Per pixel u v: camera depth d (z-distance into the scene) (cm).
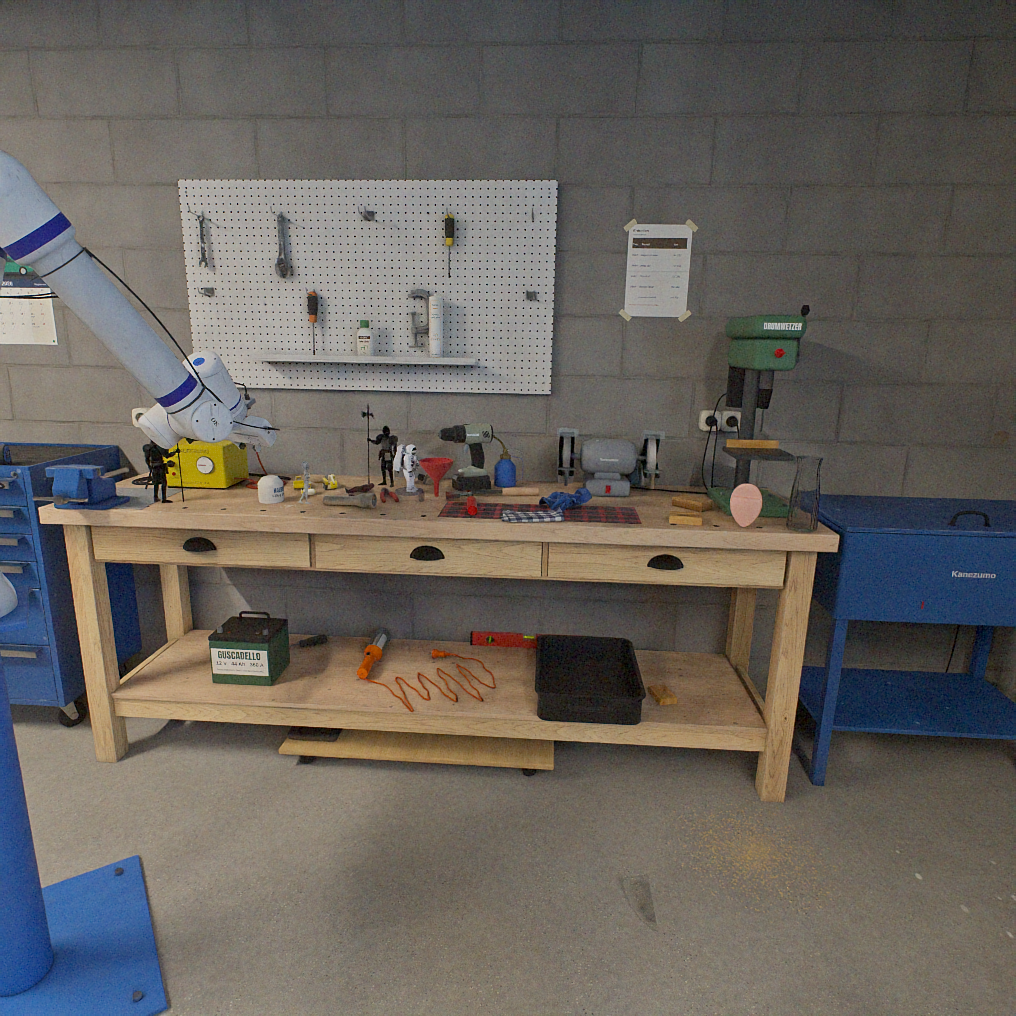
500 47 217.6
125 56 226.1
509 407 244.7
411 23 217.8
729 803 209.6
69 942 156.3
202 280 239.4
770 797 210.2
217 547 204.6
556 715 207.2
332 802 207.0
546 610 262.3
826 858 187.8
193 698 218.1
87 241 241.3
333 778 218.3
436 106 223.0
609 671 239.6
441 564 200.8
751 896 174.4
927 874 182.7
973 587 198.6
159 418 163.5
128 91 228.6
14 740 137.8
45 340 250.8
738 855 188.3
